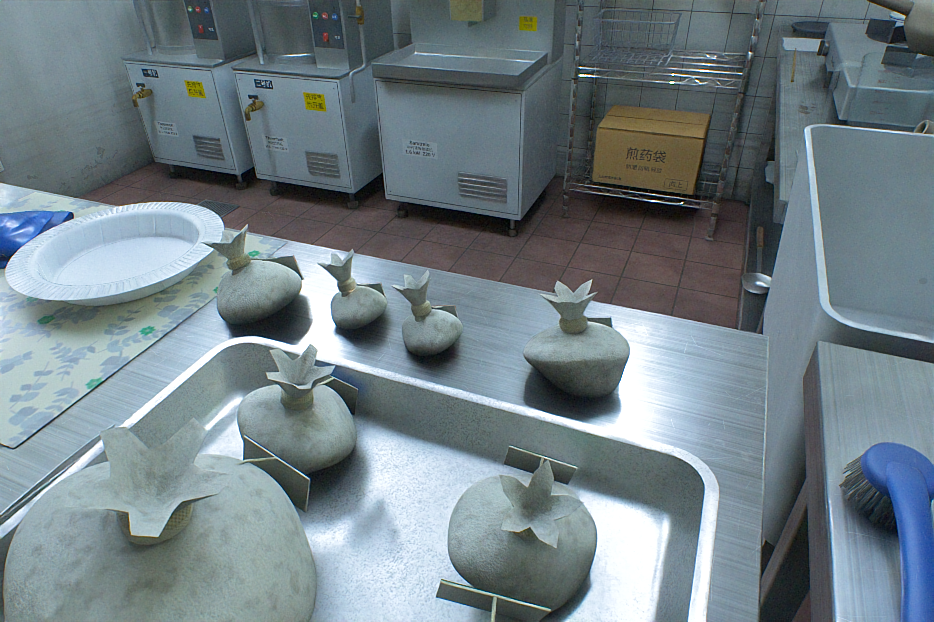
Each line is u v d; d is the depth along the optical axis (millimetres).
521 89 2129
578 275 2247
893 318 1061
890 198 976
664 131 2345
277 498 323
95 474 305
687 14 2420
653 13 2464
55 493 296
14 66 2544
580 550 338
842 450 434
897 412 463
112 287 576
